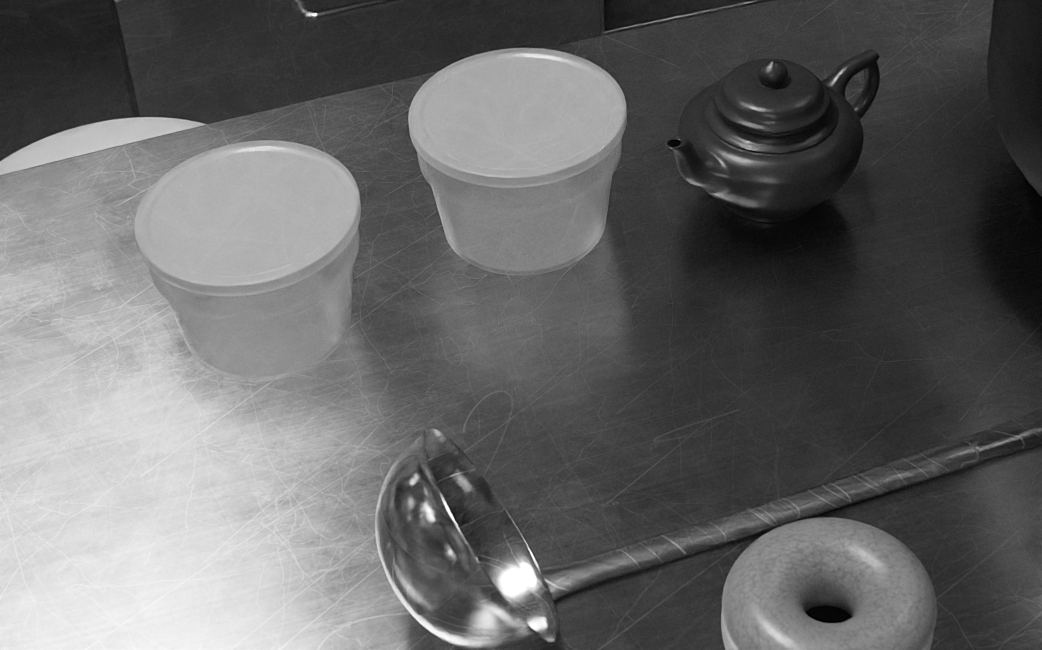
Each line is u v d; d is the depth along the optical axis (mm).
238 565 877
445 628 783
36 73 2206
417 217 1054
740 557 821
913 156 1074
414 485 780
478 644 787
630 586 857
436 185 1074
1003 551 859
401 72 2372
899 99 1114
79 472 924
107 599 864
